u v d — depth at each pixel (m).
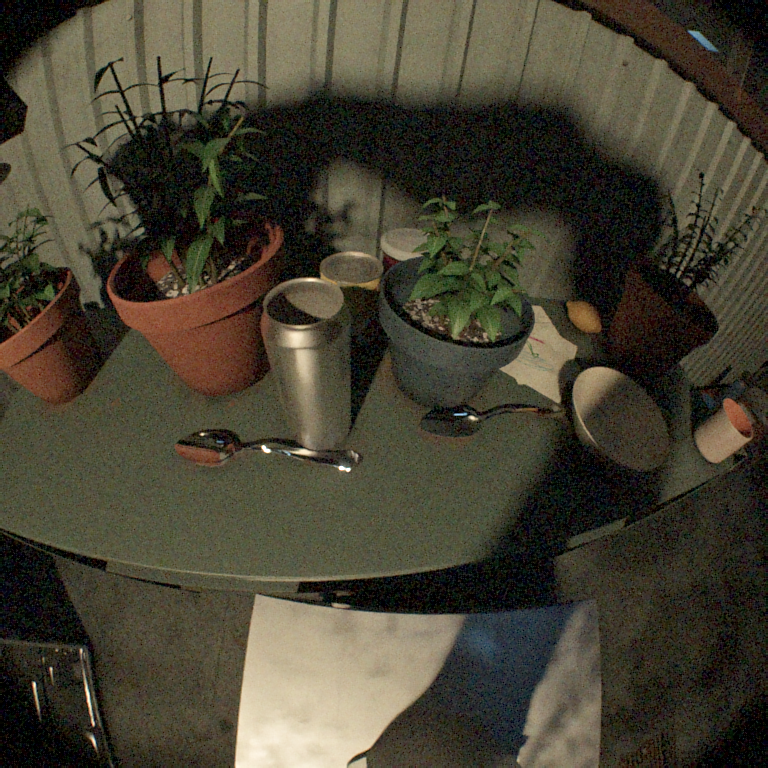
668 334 0.357
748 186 0.388
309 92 0.313
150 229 0.238
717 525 1.059
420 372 0.311
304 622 0.273
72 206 0.317
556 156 0.413
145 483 0.261
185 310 0.217
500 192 0.466
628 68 0.272
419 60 0.295
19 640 0.257
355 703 0.219
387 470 0.314
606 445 0.347
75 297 0.265
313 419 0.266
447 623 0.287
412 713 0.215
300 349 0.201
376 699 0.224
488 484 0.314
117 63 0.191
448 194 0.464
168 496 0.259
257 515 0.266
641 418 0.345
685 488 0.319
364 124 0.363
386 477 0.309
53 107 0.184
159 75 0.112
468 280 0.243
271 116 0.330
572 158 0.414
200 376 0.301
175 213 0.219
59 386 0.271
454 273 0.223
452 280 0.254
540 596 0.904
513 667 0.252
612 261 0.584
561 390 0.411
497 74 0.311
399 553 0.260
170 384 0.346
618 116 0.344
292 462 0.306
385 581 0.517
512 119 0.366
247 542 0.247
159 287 0.282
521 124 0.373
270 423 0.332
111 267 0.439
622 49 0.243
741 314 0.776
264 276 0.259
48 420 0.273
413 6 0.230
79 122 0.229
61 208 0.317
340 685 0.231
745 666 0.510
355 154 0.397
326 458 0.310
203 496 0.267
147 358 0.367
